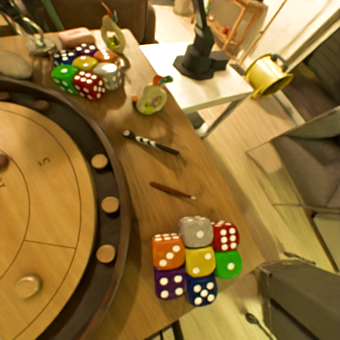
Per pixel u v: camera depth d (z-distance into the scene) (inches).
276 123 57.47
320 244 43.98
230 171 44.72
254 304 33.70
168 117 11.77
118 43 12.63
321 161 29.37
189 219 8.46
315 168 29.49
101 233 7.97
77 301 6.59
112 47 12.54
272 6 44.56
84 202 7.70
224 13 61.67
